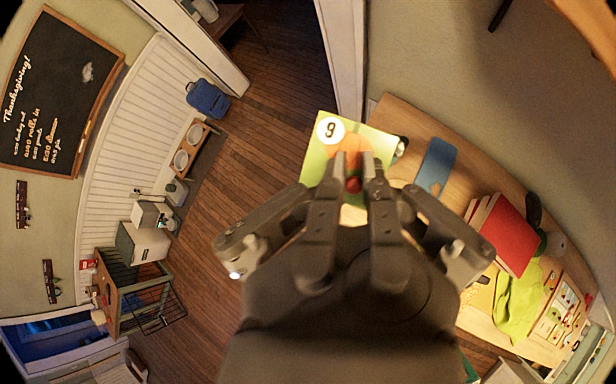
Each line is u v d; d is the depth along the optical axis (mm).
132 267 1583
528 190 376
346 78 515
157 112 1223
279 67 1590
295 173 1460
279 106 1544
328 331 53
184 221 1634
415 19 232
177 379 1540
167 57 1025
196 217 1607
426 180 437
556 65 105
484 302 375
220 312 1482
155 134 1310
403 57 336
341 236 83
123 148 1089
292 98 1529
